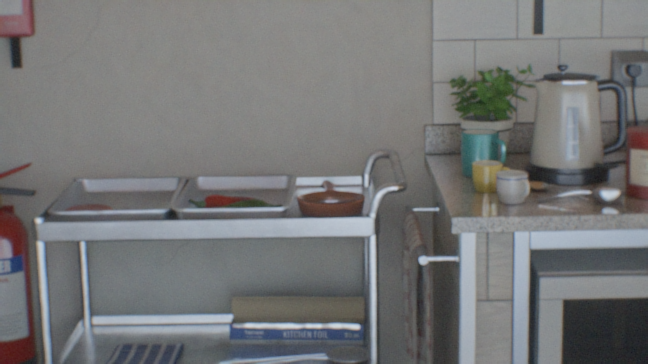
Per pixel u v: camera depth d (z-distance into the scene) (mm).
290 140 2957
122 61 2921
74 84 2932
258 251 3011
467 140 2644
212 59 2919
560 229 2289
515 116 2935
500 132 2778
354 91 2933
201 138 2957
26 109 2944
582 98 2549
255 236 2519
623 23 2890
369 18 2899
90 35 2909
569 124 2551
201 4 2894
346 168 2970
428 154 2942
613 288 2337
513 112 2933
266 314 2894
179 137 2956
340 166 2969
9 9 2858
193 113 2945
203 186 2900
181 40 2911
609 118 2935
